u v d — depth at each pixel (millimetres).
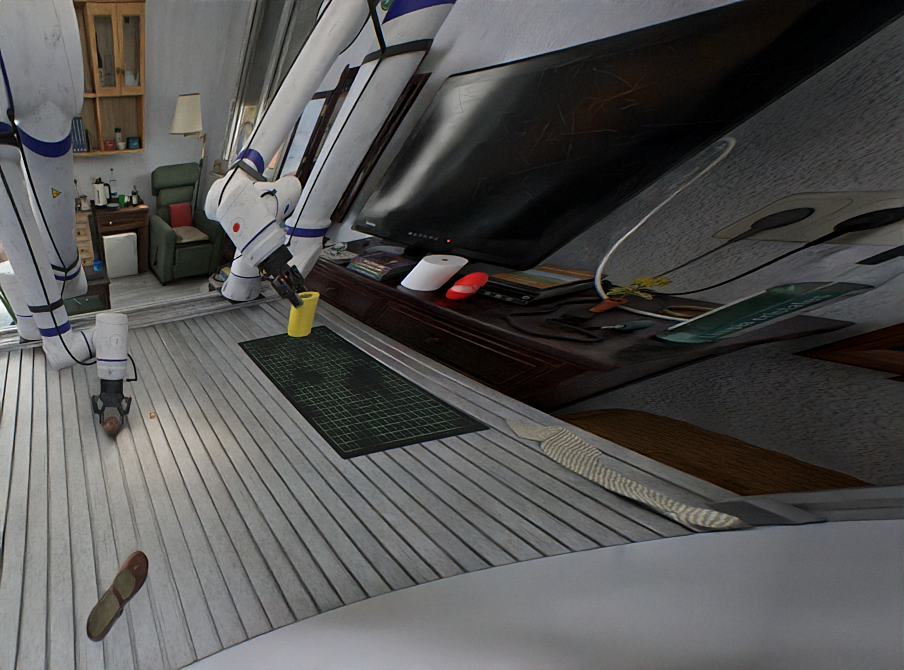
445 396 873
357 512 639
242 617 516
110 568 573
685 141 861
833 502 626
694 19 856
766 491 837
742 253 952
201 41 2542
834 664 230
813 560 426
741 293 960
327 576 558
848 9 766
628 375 989
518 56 1194
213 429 813
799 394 944
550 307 1013
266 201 652
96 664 483
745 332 840
